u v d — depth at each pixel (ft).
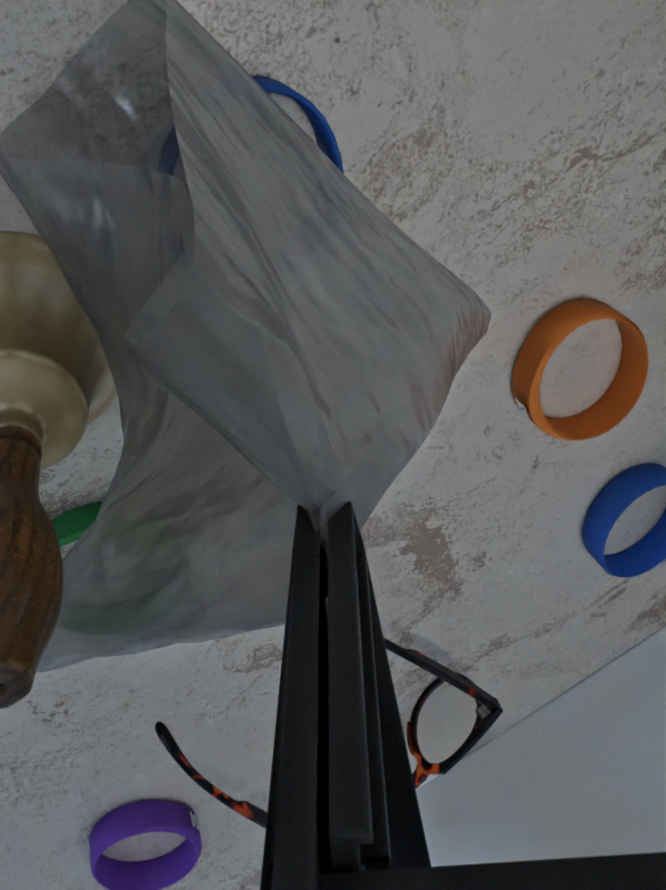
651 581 1.589
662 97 0.999
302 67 0.841
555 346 1.084
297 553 0.445
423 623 1.426
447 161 0.953
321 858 0.300
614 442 1.325
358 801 0.293
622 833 1.478
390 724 0.461
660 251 1.134
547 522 1.383
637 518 1.460
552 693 1.702
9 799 1.327
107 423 0.999
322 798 0.328
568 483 1.345
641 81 0.978
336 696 0.342
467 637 1.492
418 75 0.885
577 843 1.505
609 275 1.128
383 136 0.911
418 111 0.908
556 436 1.183
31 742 1.269
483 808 1.636
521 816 1.588
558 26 0.906
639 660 1.678
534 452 1.277
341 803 0.293
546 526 1.388
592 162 1.018
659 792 1.493
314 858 0.273
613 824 1.496
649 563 1.455
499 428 1.223
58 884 1.505
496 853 1.565
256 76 0.821
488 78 0.913
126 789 1.413
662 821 1.459
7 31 0.739
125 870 1.513
